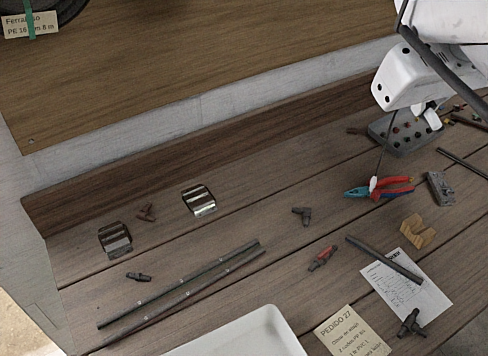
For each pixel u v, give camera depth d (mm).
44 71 715
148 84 854
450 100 1331
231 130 1043
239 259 911
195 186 1064
